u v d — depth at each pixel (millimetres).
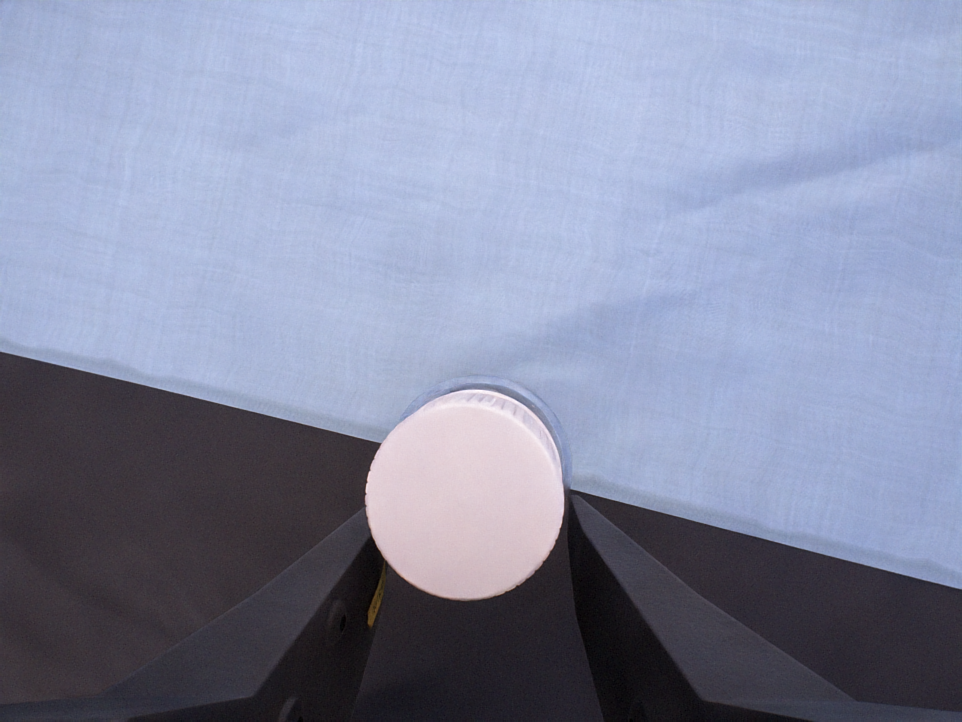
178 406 185
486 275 180
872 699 170
